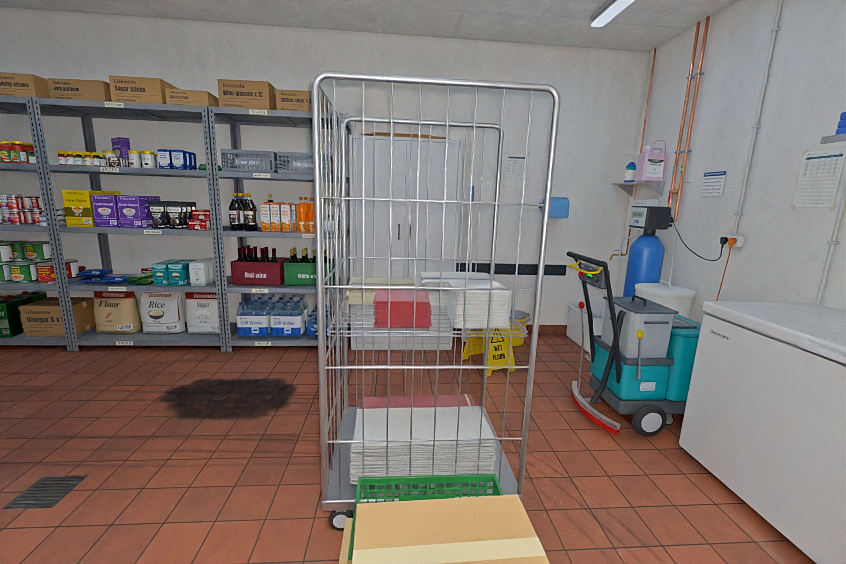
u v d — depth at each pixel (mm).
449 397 2123
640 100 3611
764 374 1659
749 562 1488
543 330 4008
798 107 2211
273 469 1904
